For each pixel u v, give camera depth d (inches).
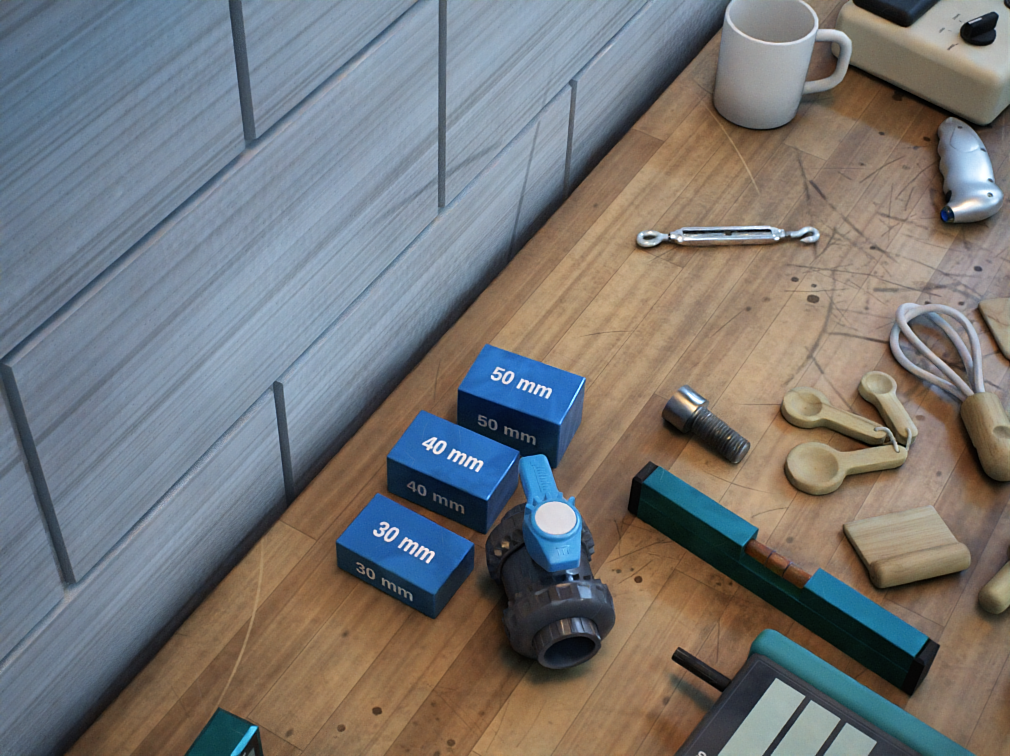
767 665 38.08
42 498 33.66
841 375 46.94
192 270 34.69
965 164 52.26
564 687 39.36
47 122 28.30
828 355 47.48
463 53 41.99
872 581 41.64
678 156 53.54
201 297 35.50
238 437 39.96
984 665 40.27
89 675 38.38
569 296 48.76
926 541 42.33
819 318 48.53
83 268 31.11
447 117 42.79
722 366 47.00
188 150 32.58
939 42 54.45
